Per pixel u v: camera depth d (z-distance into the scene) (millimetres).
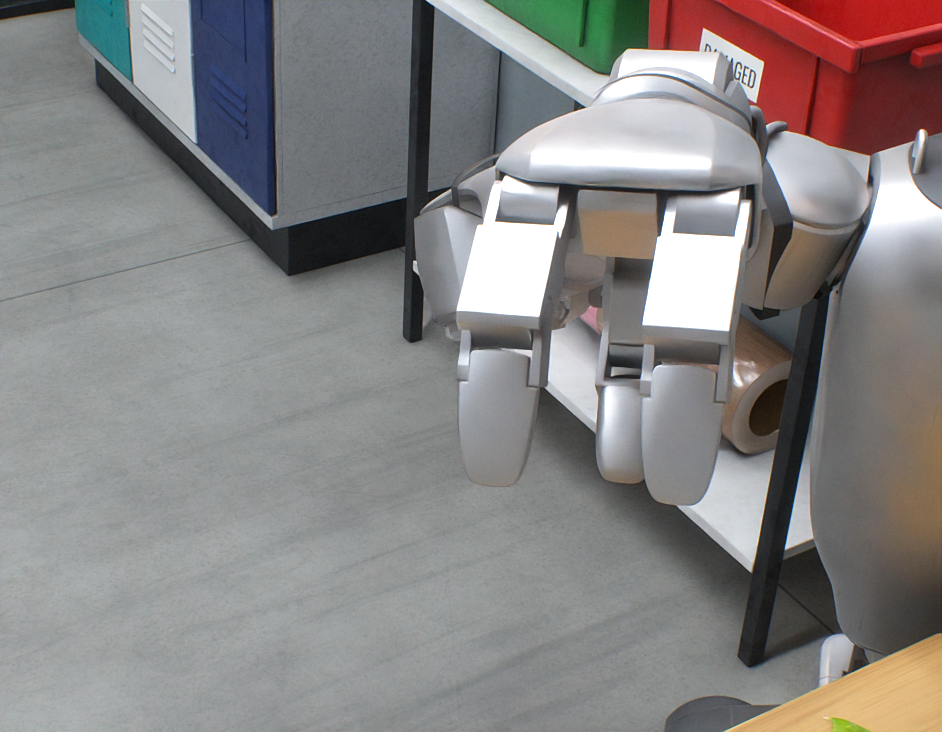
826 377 932
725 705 1148
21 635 2173
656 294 505
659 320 500
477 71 2947
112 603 2231
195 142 3073
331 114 2827
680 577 2330
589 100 2155
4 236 3022
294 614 2230
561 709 2108
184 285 2911
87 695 2090
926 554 933
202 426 2571
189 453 2512
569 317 804
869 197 887
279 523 2386
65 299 2855
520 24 2343
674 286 505
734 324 507
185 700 2090
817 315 1887
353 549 2346
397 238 3041
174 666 2139
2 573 2270
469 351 521
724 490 2236
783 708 867
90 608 2221
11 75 3591
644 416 506
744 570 2349
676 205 529
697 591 2307
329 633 2203
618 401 593
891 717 865
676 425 503
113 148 3330
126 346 2744
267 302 2878
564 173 534
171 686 2109
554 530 2402
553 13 2256
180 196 3178
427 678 2143
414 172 2617
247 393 2649
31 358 2702
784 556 2146
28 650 2150
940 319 854
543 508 2443
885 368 876
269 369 2708
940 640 915
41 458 2485
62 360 2702
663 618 2258
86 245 3009
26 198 3143
